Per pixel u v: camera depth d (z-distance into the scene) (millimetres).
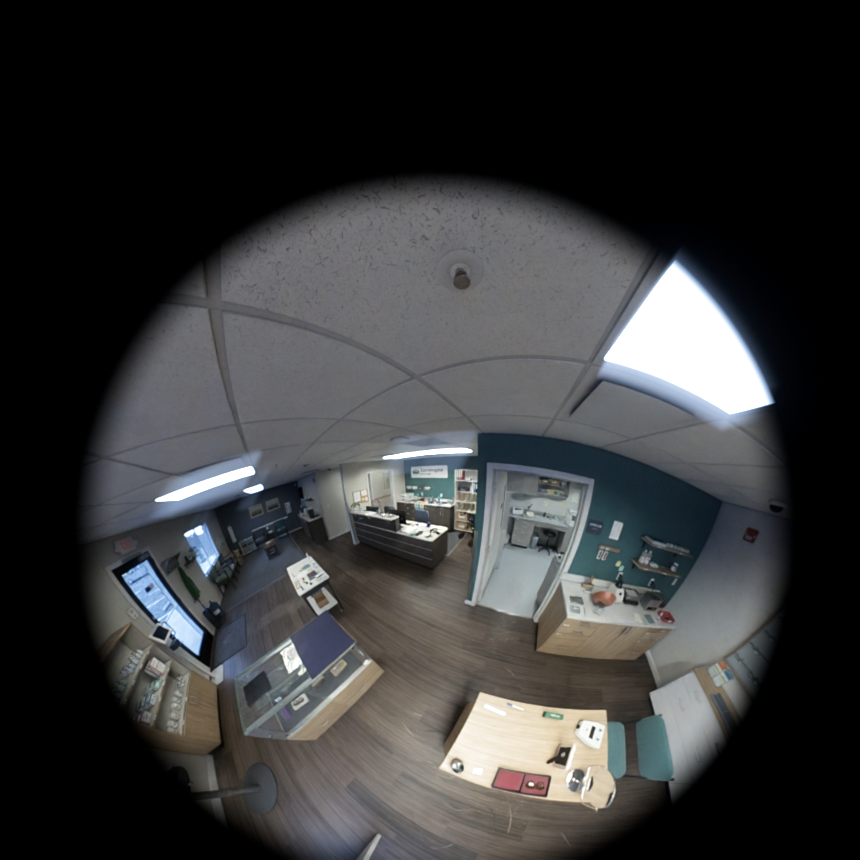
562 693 678
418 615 2120
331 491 4318
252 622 1200
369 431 1078
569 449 921
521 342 148
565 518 3163
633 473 566
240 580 1984
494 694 947
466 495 4446
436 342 200
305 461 1640
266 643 1028
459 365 312
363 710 755
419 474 5245
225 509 2248
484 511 1635
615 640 626
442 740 532
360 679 874
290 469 1834
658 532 472
